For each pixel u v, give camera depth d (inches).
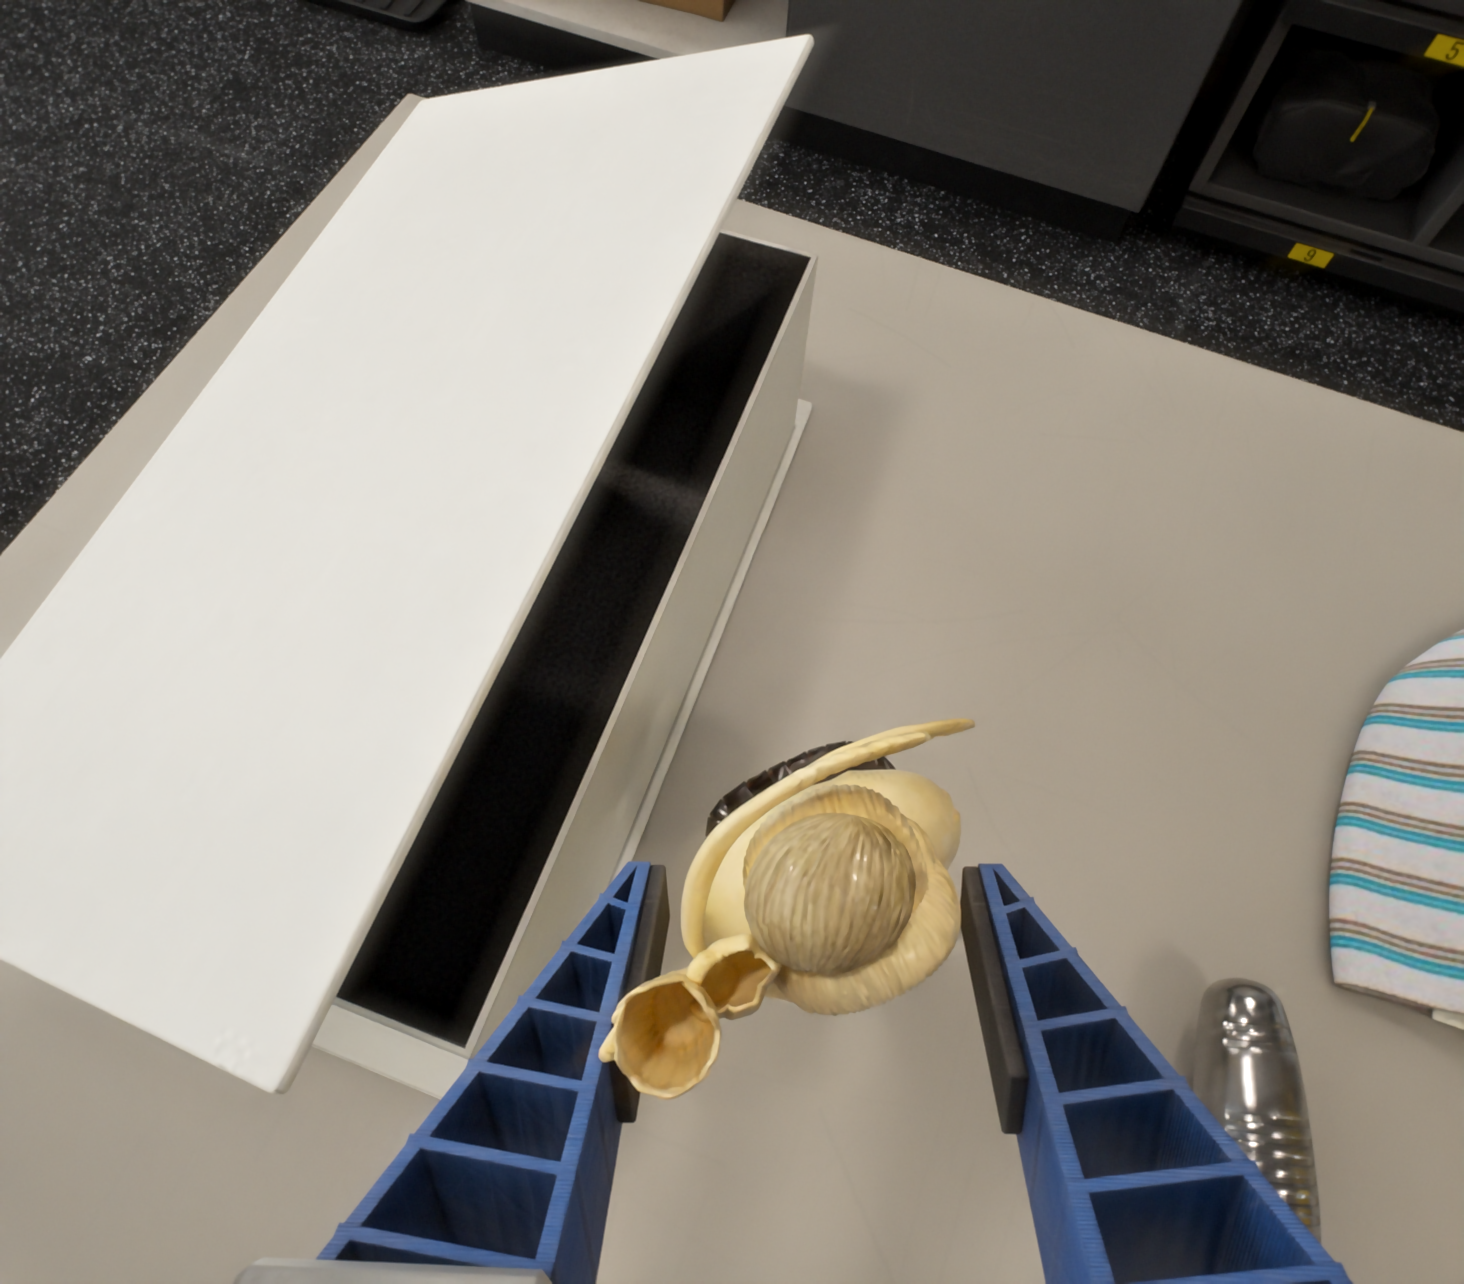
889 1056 11.45
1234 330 55.31
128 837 7.52
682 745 13.06
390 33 65.19
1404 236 52.16
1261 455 15.34
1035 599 14.14
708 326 13.94
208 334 15.97
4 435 50.48
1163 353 16.20
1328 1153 11.10
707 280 13.19
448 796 12.49
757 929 3.60
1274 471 15.21
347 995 11.43
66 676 8.88
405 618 7.76
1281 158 52.43
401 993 11.45
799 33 52.66
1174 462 15.24
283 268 16.63
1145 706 13.45
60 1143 10.89
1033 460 15.21
